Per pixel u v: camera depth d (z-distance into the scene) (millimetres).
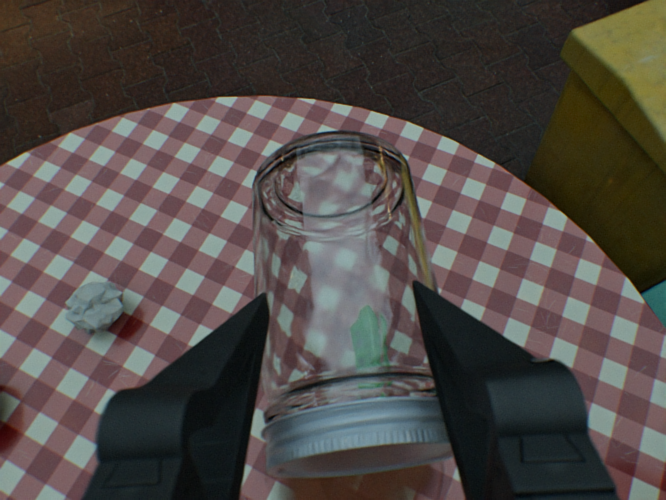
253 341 163
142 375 370
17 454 350
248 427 156
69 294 400
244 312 166
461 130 1742
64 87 1897
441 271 395
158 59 1938
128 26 2021
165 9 2054
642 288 1332
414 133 453
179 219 425
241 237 415
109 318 366
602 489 96
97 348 380
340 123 461
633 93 1020
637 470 331
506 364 123
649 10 1117
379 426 153
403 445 154
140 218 426
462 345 135
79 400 364
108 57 1952
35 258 414
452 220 414
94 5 2080
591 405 349
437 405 164
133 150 457
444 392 151
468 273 394
